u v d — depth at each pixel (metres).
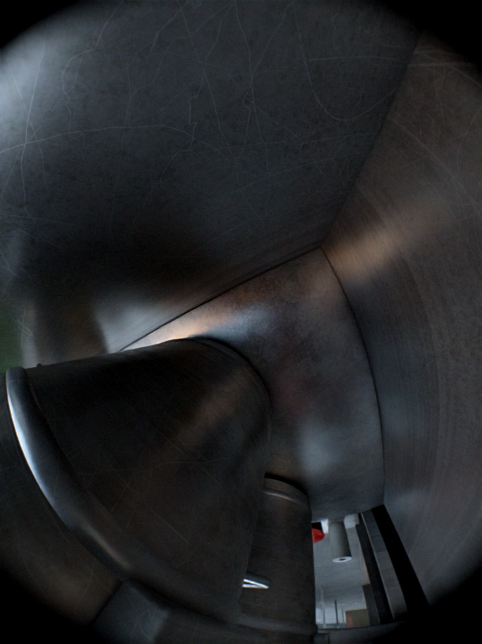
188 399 0.119
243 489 0.080
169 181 0.063
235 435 0.119
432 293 0.071
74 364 0.094
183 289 0.216
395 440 0.156
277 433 0.280
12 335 0.078
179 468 0.063
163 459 0.062
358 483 0.209
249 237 0.154
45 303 0.085
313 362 0.264
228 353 0.260
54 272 0.069
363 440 0.222
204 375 0.167
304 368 0.269
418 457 0.091
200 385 0.146
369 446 0.215
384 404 0.194
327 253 0.245
